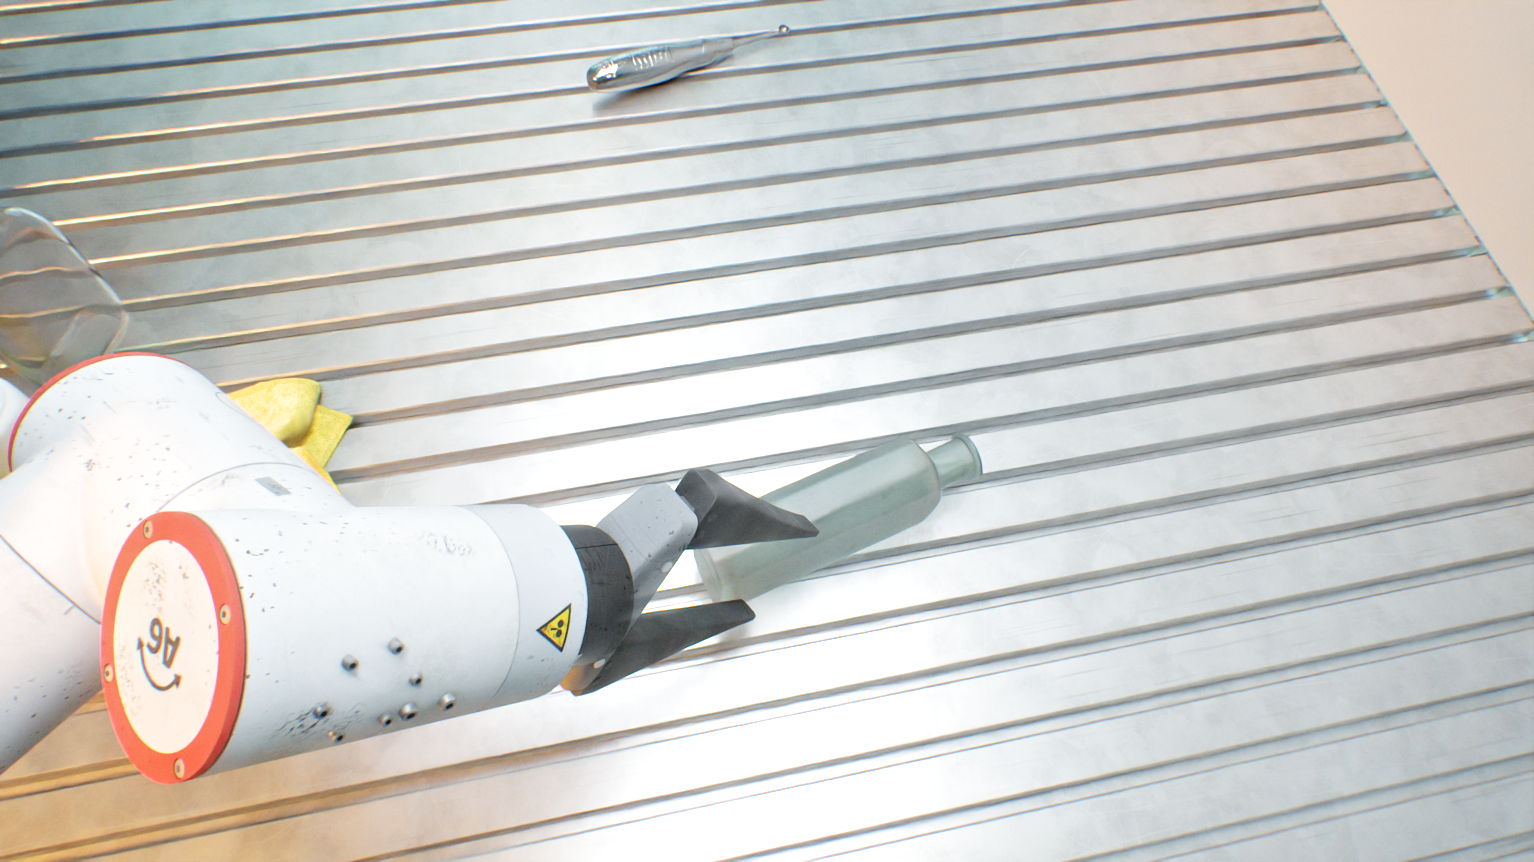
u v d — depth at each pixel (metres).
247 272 0.705
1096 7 0.880
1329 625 0.623
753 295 0.718
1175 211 0.787
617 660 0.484
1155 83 0.839
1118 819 0.563
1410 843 0.565
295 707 0.292
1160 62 0.864
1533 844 0.579
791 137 0.795
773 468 0.655
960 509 0.647
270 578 0.289
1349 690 0.604
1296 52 0.866
